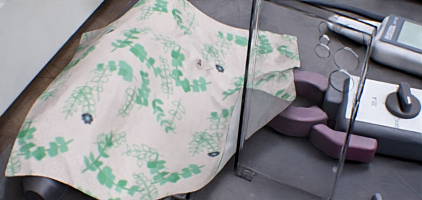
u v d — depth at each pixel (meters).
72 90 0.541
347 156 0.554
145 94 0.569
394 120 0.560
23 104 0.605
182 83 0.608
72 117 0.523
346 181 0.551
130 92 0.556
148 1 0.646
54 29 0.615
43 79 0.632
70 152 0.507
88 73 0.553
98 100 0.535
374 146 0.547
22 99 0.610
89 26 0.698
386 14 0.737
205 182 0.512
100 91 0.539
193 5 0.728
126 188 0.528
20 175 0.486
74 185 0.498
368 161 0.554
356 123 0.558
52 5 0.598
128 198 0.521
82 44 0.667
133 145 0.551
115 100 0.541
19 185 0.529
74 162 0.506
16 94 0.581
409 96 0.559
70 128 0.517
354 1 0.753
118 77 0.552
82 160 0.512
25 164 0.493
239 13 0.721
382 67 0.666
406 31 0.665
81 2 0.652
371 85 0.592
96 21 0.705
